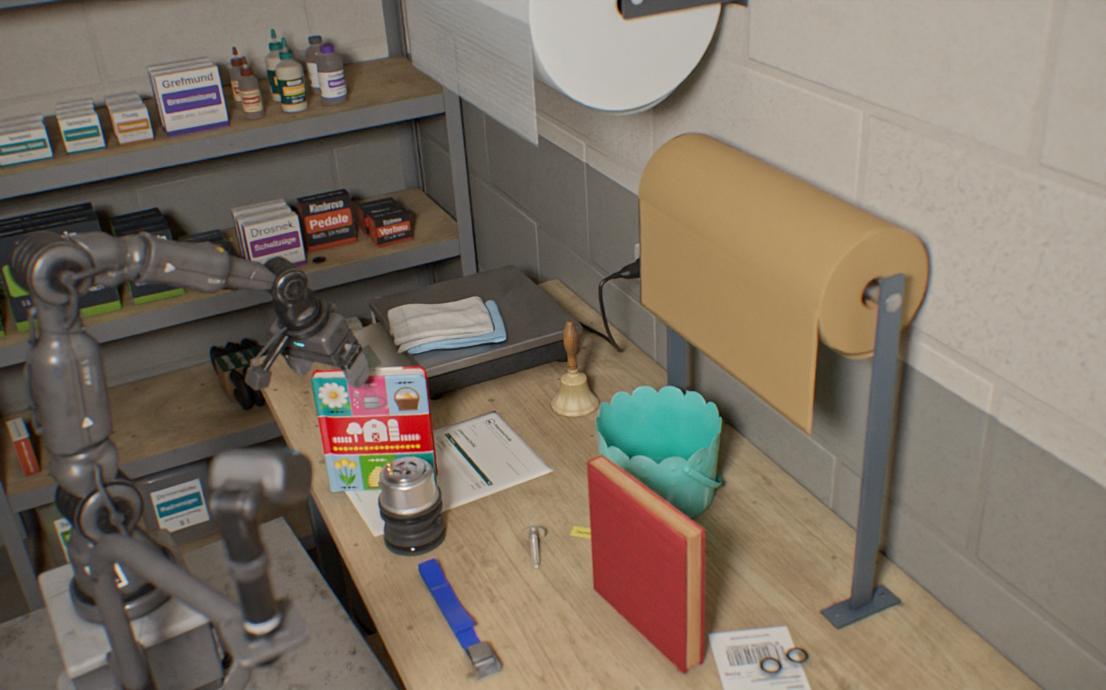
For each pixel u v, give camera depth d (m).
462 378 1.921
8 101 2.508
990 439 1.261
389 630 1.431
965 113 1.166
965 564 1.354
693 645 1.324
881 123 1.288
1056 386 1.148
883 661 1.333
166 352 2.916
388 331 2.026
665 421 1.701
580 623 1.421
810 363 1.240
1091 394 1.108
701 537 1.251
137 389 2.864
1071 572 1.196
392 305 2.090
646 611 1.365
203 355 2.967
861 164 1.343
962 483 1.321
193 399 2.802
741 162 1.396
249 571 0.883
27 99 2.524
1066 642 1.230
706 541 1.548
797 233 1.242
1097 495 1.135
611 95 1.448
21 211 2.618
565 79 1.410
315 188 2.906
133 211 2.728
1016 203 1.133
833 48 1.333
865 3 1.262
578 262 2.207
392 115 2.492
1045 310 1.135
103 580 1.120
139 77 2.606
